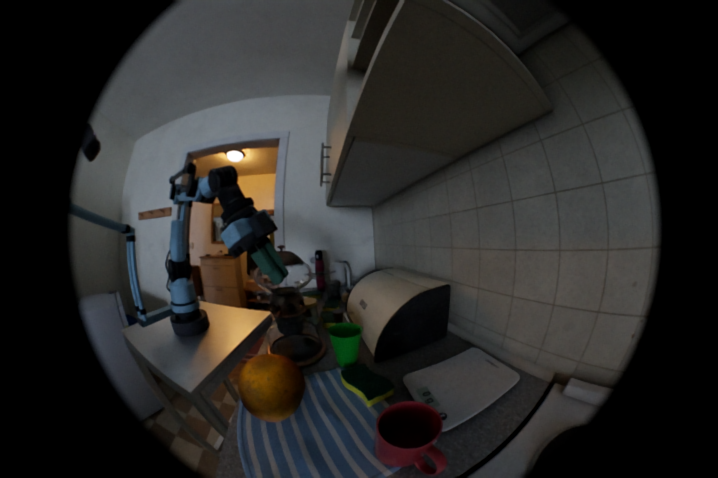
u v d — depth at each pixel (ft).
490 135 0.899
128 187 1.603
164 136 2.213
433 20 0.223
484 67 0.371
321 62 2.600
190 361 0.557
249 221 0.771
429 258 1.938
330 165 2.248
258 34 1.321
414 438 0.363
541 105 0.419
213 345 0.892
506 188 0.934
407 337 1.218
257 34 1.310
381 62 0.457
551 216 0.604
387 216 3.126
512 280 0.889
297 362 1.044
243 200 0.761
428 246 1.957
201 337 0.926
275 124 3.420
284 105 3.490
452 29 0.240
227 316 1.524
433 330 1.305
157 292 2.074
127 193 1.593
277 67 2.433
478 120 0.767
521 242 0.836
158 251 2.237
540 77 0.359
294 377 0.656
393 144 1.178
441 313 1.339
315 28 1.602
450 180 1.528
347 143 1.146
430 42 0.326
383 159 1.447
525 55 0.350
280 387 0.539
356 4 0.806
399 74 0.521
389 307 1.350
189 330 0.870
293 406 0.506
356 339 1.079
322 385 0.838
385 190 2.529
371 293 1.771
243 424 0.322
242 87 2.652
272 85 2.977
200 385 0.411
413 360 1.097
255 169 7.997
